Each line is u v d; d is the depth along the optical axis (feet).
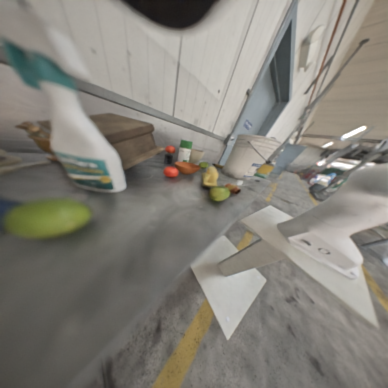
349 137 16.761
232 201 0.966
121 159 0.891
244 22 1.594
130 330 0.240
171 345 1.464
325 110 11.775
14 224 0.299
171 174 1.146
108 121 0.863
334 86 8.275
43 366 0.188
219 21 1.395
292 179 20.461
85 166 0.554
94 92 1.097
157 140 1.893
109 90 1.155
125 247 0.404
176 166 1.316
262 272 2.652
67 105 0.429
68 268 0.316
